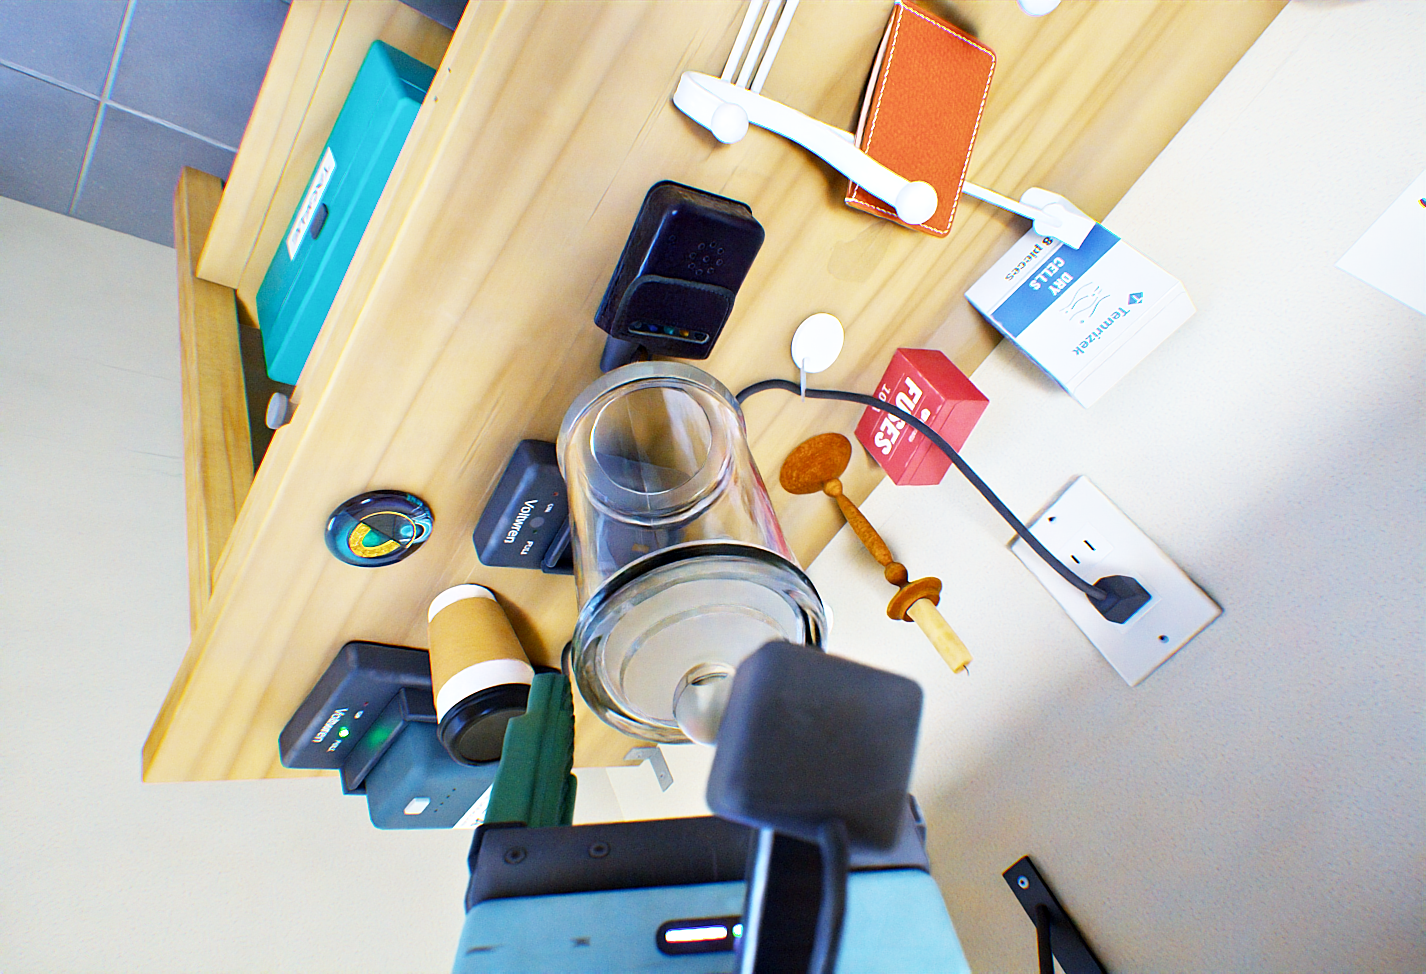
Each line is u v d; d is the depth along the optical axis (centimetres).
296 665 58.4
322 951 63.5
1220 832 49.6
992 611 62.3
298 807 70.5
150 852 62.1
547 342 49.2
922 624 55.8
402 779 57.6
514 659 55.0
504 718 53.2
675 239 44.9
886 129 45.1
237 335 91.9
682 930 17.0
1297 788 47.3
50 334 94.5
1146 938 51.4
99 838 61.0
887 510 70.7
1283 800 47.7
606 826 19.9
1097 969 52.4
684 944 16.7
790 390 58.8
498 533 53.3
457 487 53.7
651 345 48.6
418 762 57.0
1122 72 52.7
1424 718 43.9
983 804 60.3
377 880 69.6
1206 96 56.8
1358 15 51.6
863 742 11.7
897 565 58.5
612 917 17.4
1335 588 47.6
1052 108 52.4
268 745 62.6
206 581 66.9
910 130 45.8
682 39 40.9
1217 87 57.0
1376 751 45.1
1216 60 55.1
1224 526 52.2
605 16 38.9
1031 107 51.7
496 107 39.6
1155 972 50.8
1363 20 51.4
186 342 89.6
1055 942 54.5
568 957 16.6
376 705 59.3
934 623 55.3
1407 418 46.6
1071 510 58.5
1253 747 49.1
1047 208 52.1
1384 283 48.3
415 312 44.8
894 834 11.4
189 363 86.5
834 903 10.5
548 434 53.7
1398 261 48.0
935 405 58.1
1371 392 47.9
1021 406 63.5
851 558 72.5
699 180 46.2
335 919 65.6
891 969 16.1
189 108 109.1
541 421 52.8
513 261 45.1
